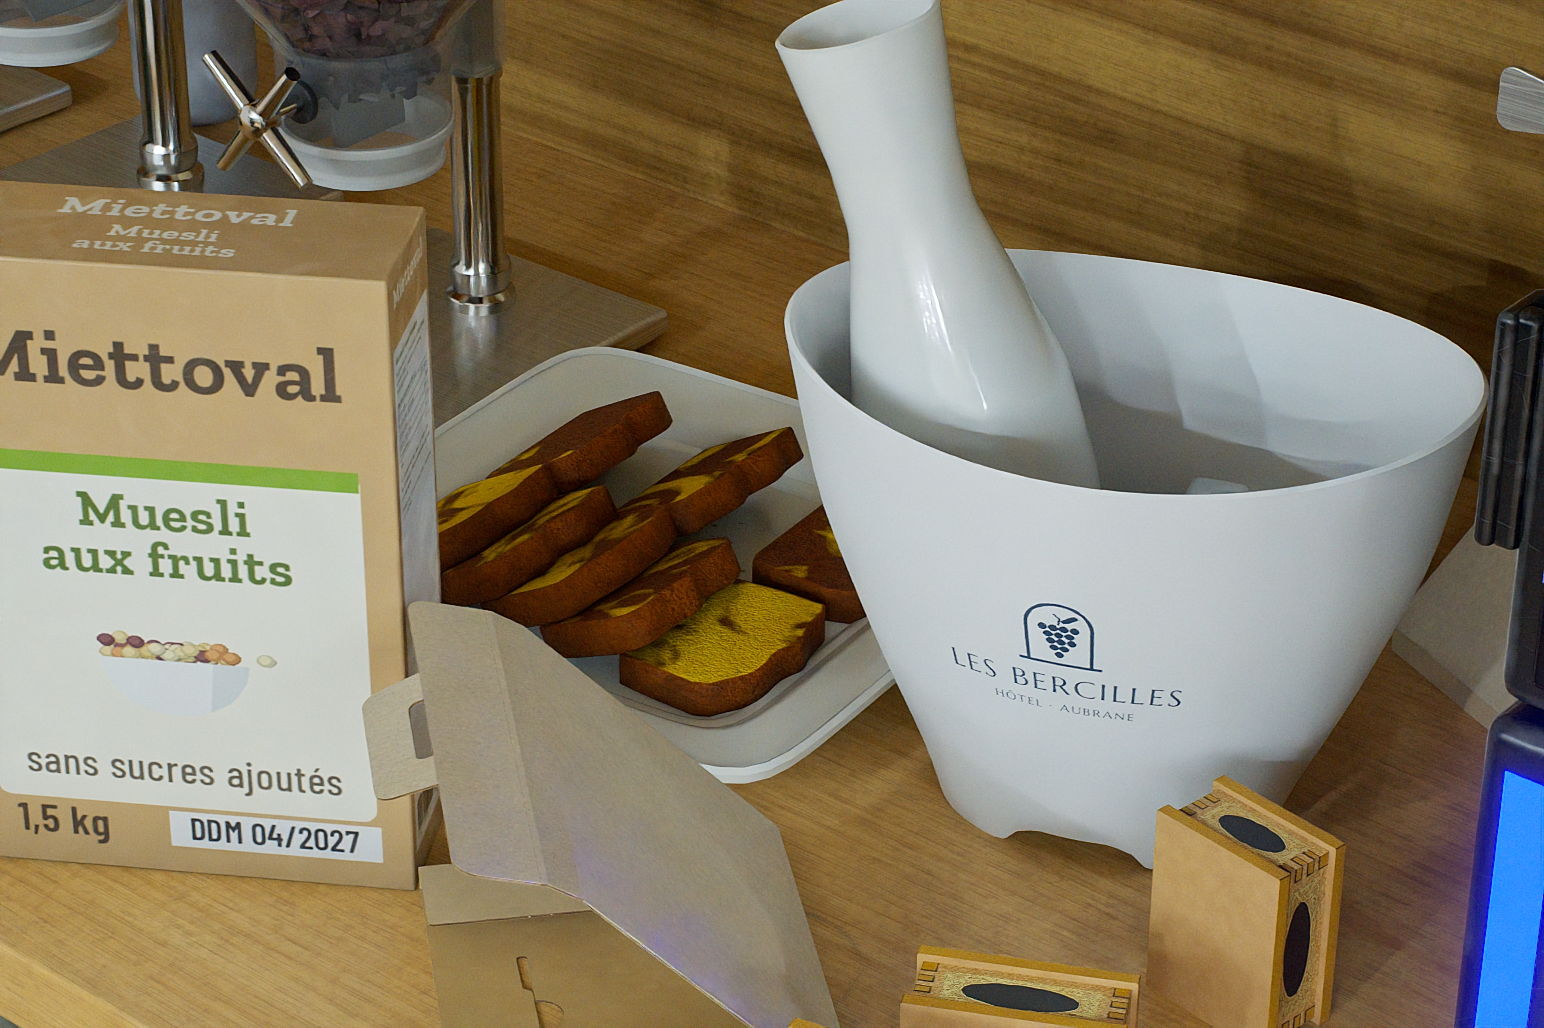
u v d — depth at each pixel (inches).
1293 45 73.80
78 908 62.01
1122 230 78.35
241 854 62.54
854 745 66.43
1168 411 65.27
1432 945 61.37
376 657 60.33
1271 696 60.24
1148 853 62.89
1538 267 72.02
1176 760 61.13
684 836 59.22
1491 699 66.69
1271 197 75.53
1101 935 61.55
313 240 58.32
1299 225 75.34
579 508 69.73
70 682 61.34
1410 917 62.04
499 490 70.59
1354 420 63.40
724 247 84.02
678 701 66.74
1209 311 64.48
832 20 61.04
